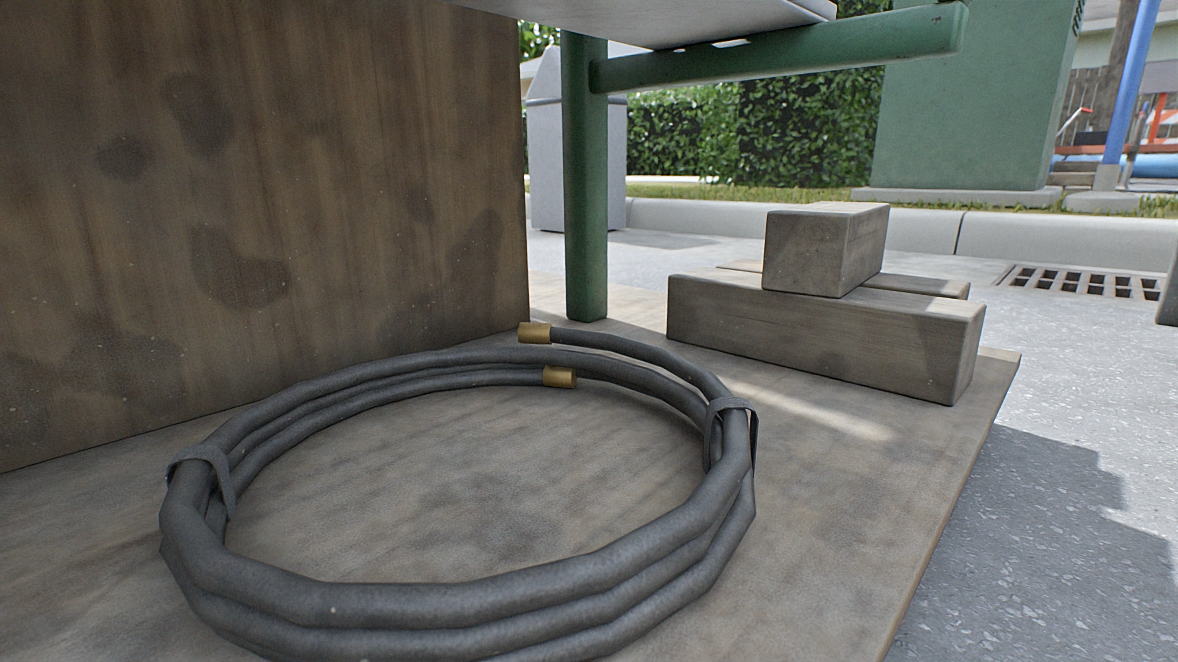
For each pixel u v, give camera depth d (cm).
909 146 241.2
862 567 33.0
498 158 73.8
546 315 88.7
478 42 68.3
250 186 53.0
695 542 29.8
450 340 73.5
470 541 35.6
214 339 53.2
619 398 57.1
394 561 33.9
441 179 68.1
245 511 39.0
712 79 63.0
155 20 45.7
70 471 44.4
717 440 39.9
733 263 81.4
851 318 58.6
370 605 23.8
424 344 70.7
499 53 70.8
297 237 57.0
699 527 29.0
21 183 41.8
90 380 47.0
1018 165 218.2
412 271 67.5
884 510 38.4
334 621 23.8
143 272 48.3
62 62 42.2
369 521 37.7
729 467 33.2
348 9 56.6
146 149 46.9
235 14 49.7
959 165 230.8
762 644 27.8
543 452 46.5
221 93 50.0
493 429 50.7
